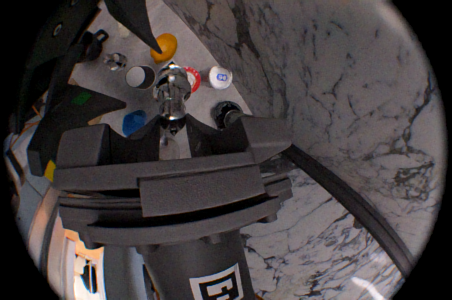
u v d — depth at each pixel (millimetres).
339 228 198
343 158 191
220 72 255
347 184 220
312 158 323
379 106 66
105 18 122
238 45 215
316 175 290
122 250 1068
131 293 541
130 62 260
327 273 141
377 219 116
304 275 174
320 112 180
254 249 297
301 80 166
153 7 184
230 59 292
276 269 225
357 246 134
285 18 90
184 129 446
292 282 177
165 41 229
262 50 179
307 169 317
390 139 66
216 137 57
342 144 174
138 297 487
